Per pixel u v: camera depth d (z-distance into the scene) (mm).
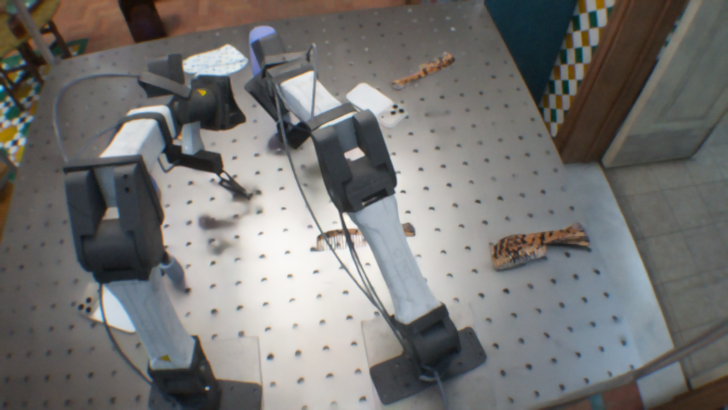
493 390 809
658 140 1821
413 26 1312
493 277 922
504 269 930
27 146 1112
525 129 1115
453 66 1226
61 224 990
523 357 838
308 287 916
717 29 1316
